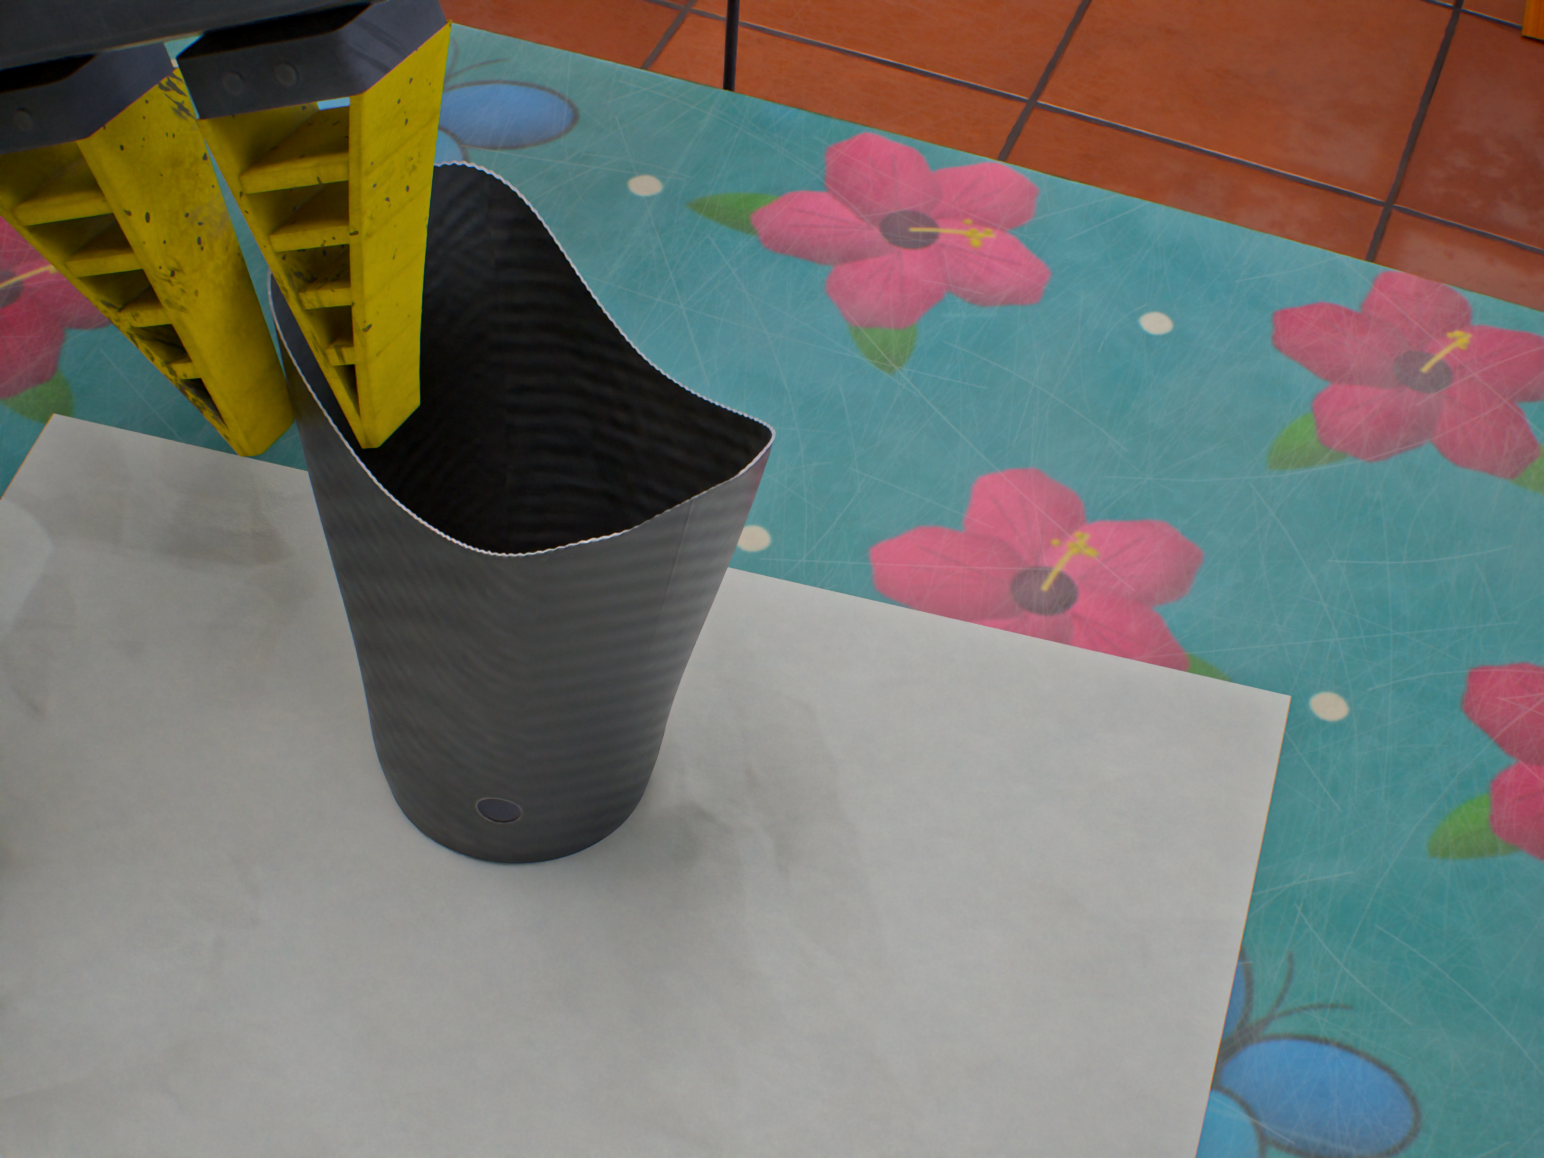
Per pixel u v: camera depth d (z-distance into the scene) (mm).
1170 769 662
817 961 622
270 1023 605
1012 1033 612
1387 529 716
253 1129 587
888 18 2107
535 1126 591
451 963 617
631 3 2105
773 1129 594
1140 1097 602
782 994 616
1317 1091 605
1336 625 694
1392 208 1993
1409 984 625
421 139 544
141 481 707
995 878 639
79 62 551
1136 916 634
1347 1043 614
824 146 804
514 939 622
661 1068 602
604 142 801
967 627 688
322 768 651
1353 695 680
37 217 569
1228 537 712
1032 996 619
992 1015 615
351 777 649
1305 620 695
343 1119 590
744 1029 610
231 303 582
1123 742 667
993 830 648
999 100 2049
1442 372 756
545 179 790
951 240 780
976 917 632
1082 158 2010
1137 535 711
